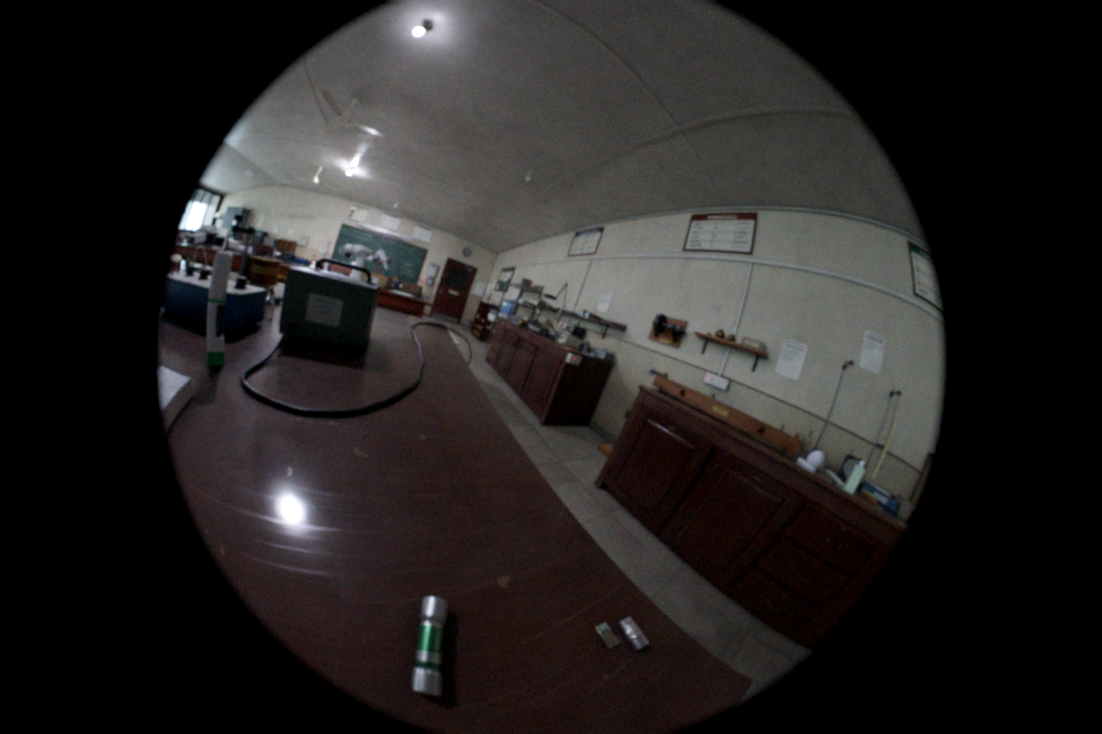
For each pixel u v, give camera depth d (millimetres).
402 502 126
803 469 599
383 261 2218
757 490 753
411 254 6067
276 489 69
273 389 136
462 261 7058
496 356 3718
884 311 516
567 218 3551
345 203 4315
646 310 2436
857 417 677
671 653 56
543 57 756
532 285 4836
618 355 2654
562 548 139
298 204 3375
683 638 65
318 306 256
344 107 1006
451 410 289
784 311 1264
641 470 1326
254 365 133
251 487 54
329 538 71
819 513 456
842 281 829
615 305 2831
